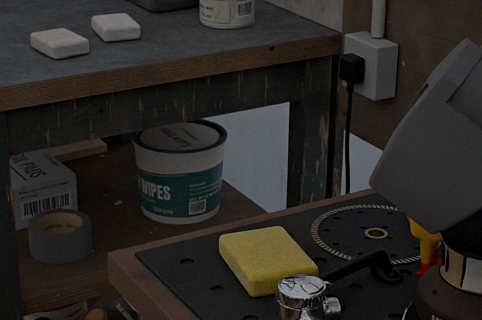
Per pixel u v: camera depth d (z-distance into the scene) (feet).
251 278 2.916
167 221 6.010
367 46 5.028
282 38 5.342
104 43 5.236
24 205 5.888
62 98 4.777
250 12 5.513
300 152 5.721
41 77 4.733
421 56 4.905
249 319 2.857
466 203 2.296
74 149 6.887
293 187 5.860
